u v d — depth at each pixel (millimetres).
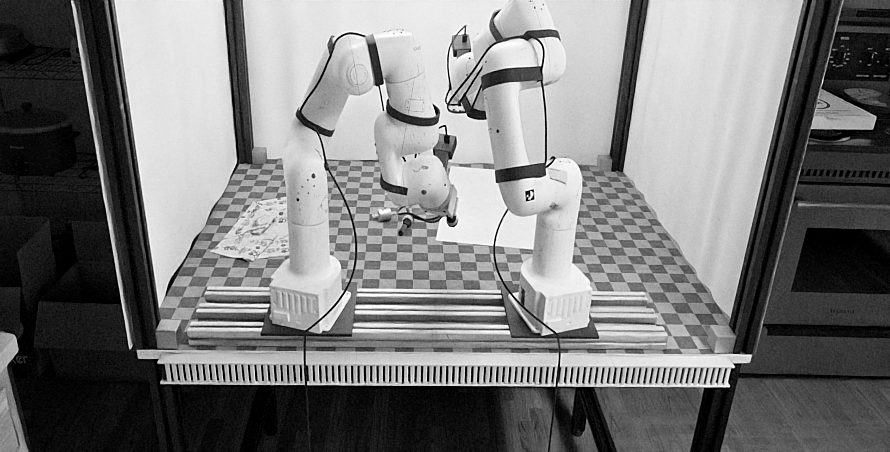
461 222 1779
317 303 1247
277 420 2461
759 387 2783
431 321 1364
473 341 1312
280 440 2428
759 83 1331
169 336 1266
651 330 1336
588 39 2013
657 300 1488
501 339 1315
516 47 1183
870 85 2936
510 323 1324
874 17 2922
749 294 1278
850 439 2541
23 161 2747
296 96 2037
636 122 2021
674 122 1745
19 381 2642
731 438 2523
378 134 1251
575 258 1637
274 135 2082
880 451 2493
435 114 1260
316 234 1253
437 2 1955
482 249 1658
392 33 1180
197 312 1329
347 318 1317
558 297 1271
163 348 1275
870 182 2472
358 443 2430
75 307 2518
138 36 1293
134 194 1158
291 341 1292
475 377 1289
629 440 2494
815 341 2718
